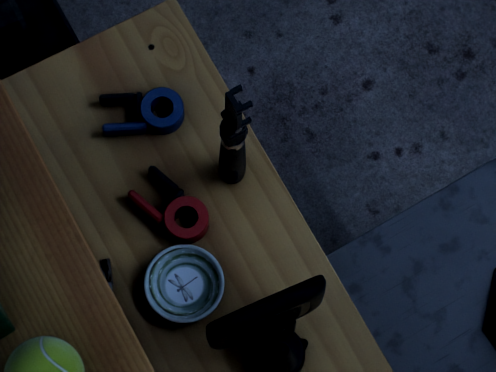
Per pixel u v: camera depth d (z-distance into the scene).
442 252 1.673
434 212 1.690
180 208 1.512
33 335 1.061
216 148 1.560
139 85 1.584
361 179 2.499
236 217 1.534
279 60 2.574
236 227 1.530
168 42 1.602
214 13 2.603
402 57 2.582
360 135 2.528
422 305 1.651
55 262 1.081
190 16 2.600
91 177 1.545
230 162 1.463
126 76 1.587
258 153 1.559
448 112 2.547
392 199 2.488
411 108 2.548
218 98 1.581
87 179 1.544
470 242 1.678
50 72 1.587
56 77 1.585
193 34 1.607
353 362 1.482
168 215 1.503
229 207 1.537
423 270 1.665
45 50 1.769
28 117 1.568
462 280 1.662
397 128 2.534
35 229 1.089
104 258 1.515
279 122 2.533
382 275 1.662
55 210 1.095
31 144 1.113
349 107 2.546
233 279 1.510
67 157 1.553
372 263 1.667
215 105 1.578
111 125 1.539
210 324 1.363
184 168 1.551
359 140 2.525
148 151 1.557
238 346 1.485
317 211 2.477
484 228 1.685
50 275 1.077
